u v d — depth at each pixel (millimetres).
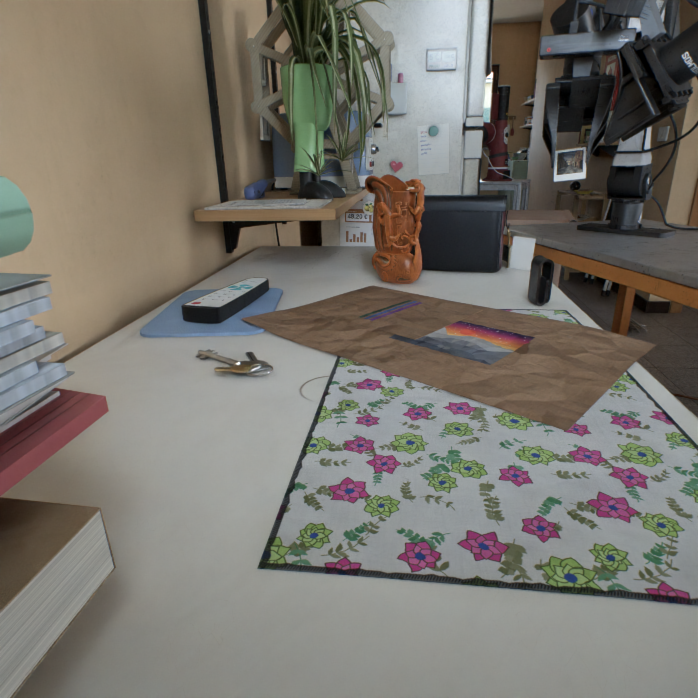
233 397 472
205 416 438
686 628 234
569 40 714
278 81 1465
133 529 305
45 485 349
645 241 1041
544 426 406
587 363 522
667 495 323
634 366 518
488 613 244
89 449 392
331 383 493
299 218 875
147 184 760
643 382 482
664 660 219
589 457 364
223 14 1041
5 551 183
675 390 2132
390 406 445
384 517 309
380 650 227
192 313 668
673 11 938
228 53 1074
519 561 273
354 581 264
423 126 1597
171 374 526
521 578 262
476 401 450
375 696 208
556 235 1142
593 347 563
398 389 478
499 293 799
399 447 383
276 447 388
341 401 456
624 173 1091
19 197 206
